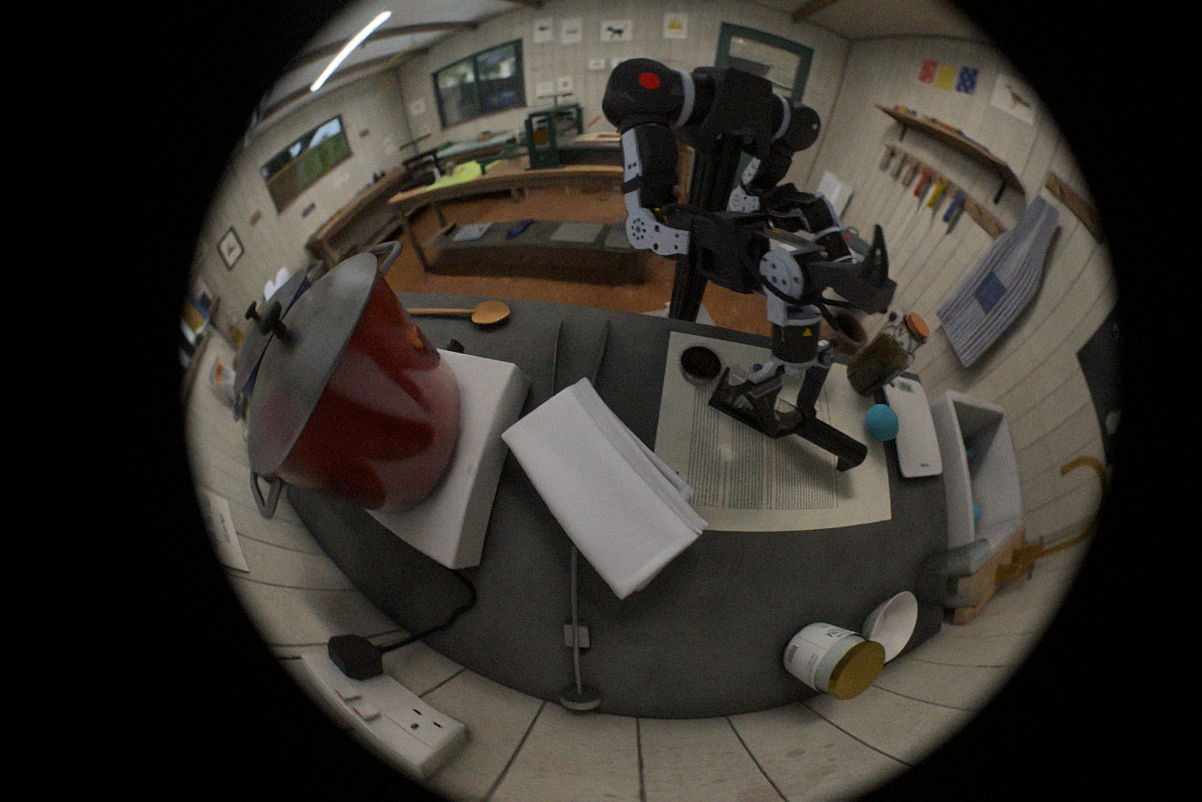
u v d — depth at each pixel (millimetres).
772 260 228
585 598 238
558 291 1661
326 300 97
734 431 366
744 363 429
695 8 870
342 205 1274
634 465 284
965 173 429
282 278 242
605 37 1201
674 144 297
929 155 624
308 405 69
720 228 243
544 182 1192
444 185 1113
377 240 1804
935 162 602
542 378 389
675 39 1204
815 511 305
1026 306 281
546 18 919
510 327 436
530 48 1211
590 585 248
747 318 1651
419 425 181
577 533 225
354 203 1234
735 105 266
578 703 128
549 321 448
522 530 274
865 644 115
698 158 404
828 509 305
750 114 282
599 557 211
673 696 164
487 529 266
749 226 239
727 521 299
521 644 189
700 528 257
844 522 293
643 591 249
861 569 250
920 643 134
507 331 431
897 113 601
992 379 477
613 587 198
